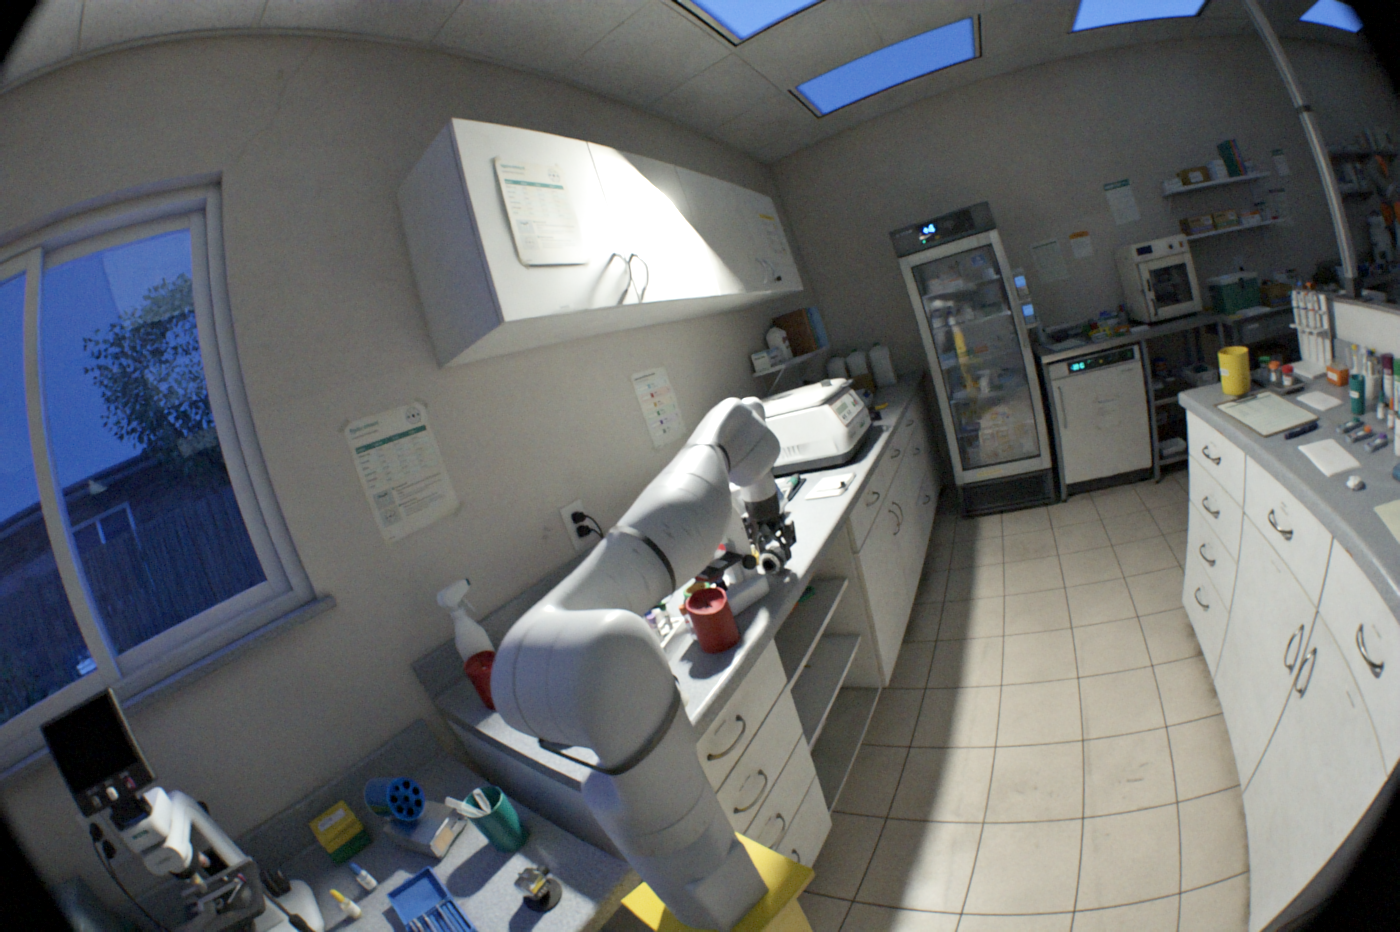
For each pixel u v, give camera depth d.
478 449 1.151
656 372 1.787
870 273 3.214
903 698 1.569
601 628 0.265
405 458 0.986
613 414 1.569
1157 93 1.593
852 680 1.579
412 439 1.007
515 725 0.268
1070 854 0.660
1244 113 1.157
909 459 2.327
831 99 2.436
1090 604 1.509
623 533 0.401
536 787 0.721
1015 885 0.671
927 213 2.859
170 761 0.378
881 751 1.363
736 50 1.733
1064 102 2.047
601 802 0.266
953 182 2.688
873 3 1.463
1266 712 0.392
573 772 0.598
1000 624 1.706
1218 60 1.110
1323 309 0.467
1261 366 0.728
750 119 2.486
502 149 0.948
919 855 0.910
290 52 0.717
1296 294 0.575
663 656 0.303
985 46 1.856
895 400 2.476
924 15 1.560
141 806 0.173
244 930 0.197
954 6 1.469
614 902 0.463
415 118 1.076
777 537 1.013
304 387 0.810
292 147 0.774
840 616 1.531
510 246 0.939
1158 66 1.489
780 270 2.134
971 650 1.648
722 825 0.301
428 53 1.107
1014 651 1.517
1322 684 0.214
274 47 0.671
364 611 0.835
